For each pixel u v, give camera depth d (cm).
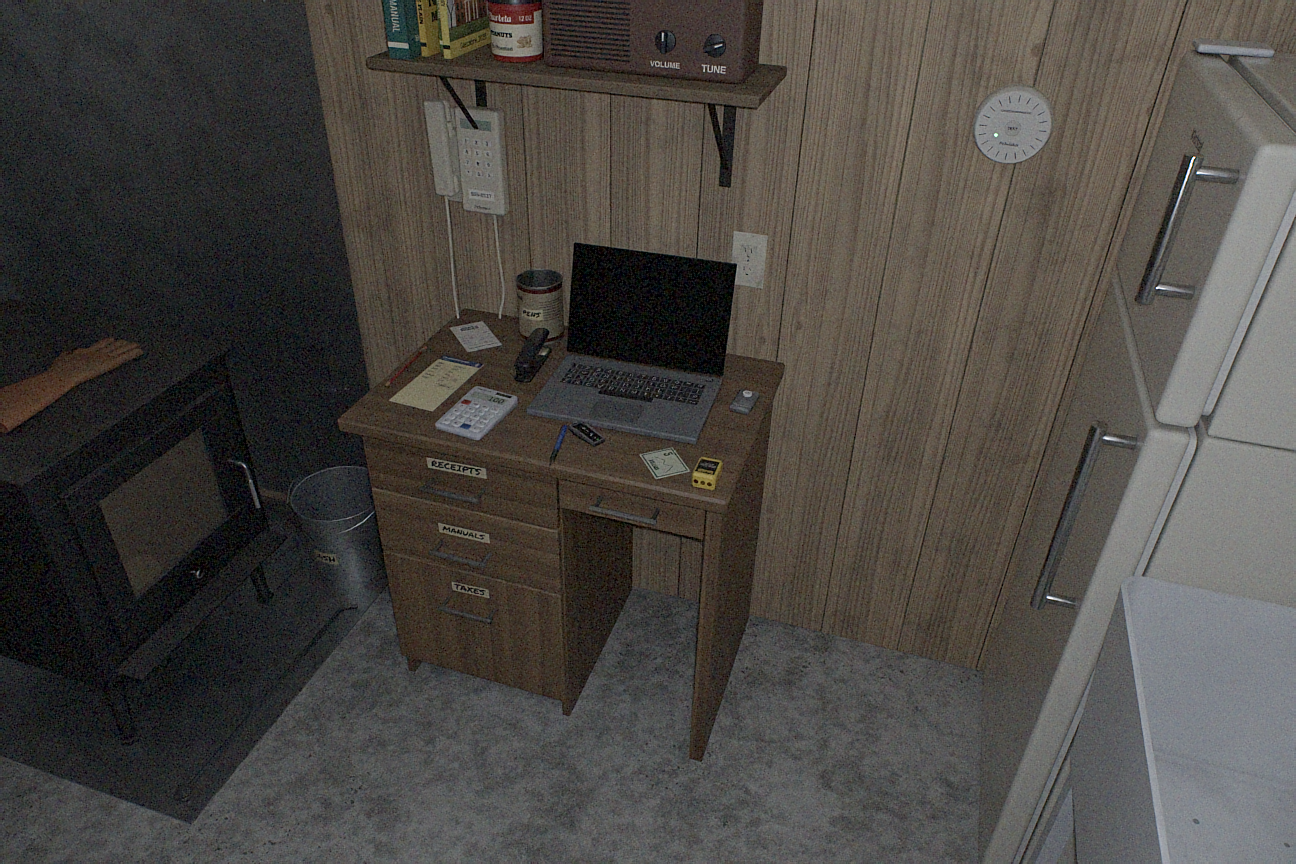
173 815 188.7
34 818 188.1
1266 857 126.7
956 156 165.0
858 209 175.5
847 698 217.9
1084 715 137.1
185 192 222.2
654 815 191.3
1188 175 106.0
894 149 167.7
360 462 252.4
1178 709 135.6
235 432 210.5
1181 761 139.3
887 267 179.7
